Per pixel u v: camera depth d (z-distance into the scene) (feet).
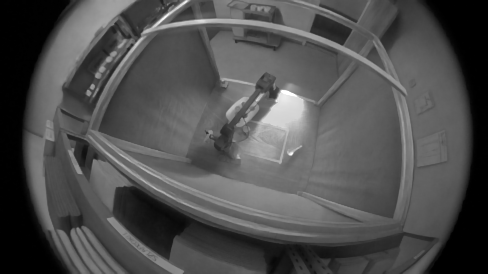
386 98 1.299
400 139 0.974
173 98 2.702
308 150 3.951
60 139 0.606
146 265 0.369
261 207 1.433
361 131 1.912
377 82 1.502
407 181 0.660
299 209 1.725
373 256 1.132
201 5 5.532
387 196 0.967
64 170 0.493
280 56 7.992
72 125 2.252
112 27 2.335
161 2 3.819
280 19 6.845
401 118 0.899
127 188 1.593
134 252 0.393
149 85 1.875
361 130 1.917
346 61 6.443
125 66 1.162
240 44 8.398
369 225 0.616
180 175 1.771
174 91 2.639
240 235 1.616
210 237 1.421
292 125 4.165
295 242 0.642
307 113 4.261
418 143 1.959
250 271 0.955
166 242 1.325
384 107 1.345
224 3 6.395
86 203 0.436
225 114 4.312
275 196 2.476
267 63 7.818
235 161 3.923
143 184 0.730
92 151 1.790
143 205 1.460
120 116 1.452
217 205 0.701
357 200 1.526
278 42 7.728
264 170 3.844
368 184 1.415
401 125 0.894
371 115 1.670
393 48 2.938
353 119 2.239
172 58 2.165
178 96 2.846
